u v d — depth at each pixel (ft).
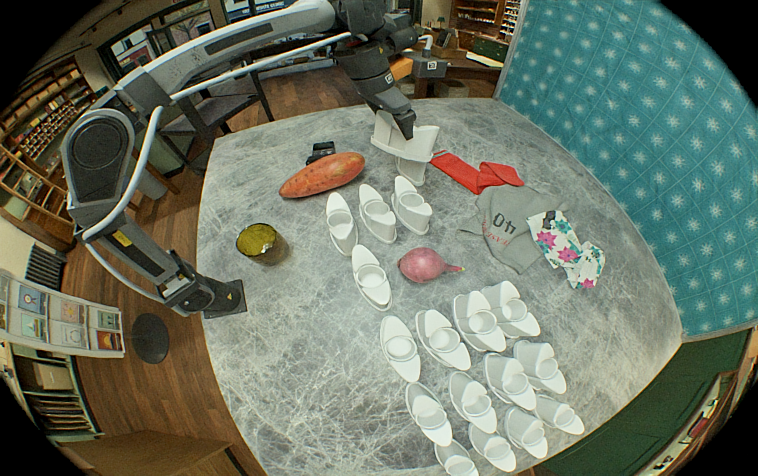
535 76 1.821
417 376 0.897
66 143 0.169
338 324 1.268
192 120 2.968
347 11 0.391
